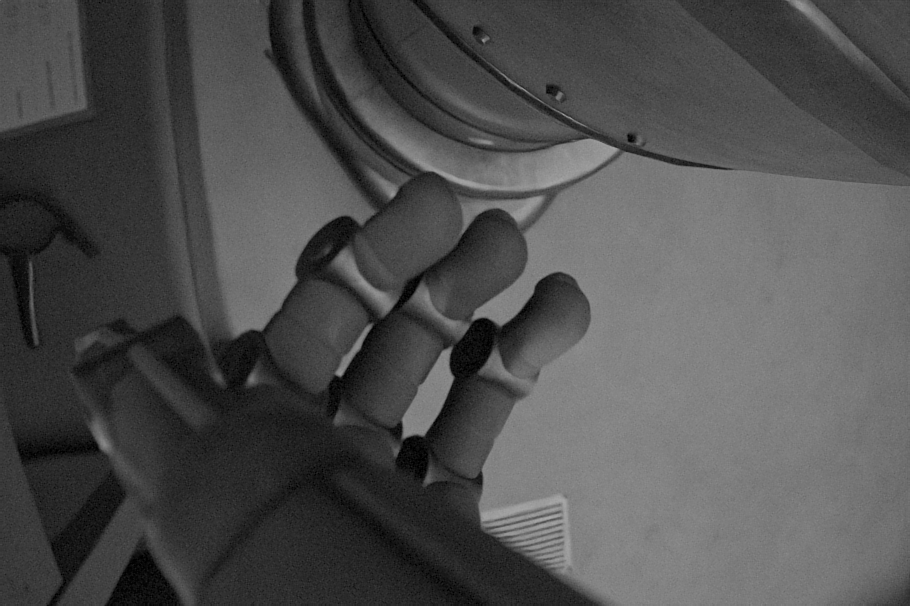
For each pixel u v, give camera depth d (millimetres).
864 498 1434
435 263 91
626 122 166
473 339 98
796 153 125
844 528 1431
